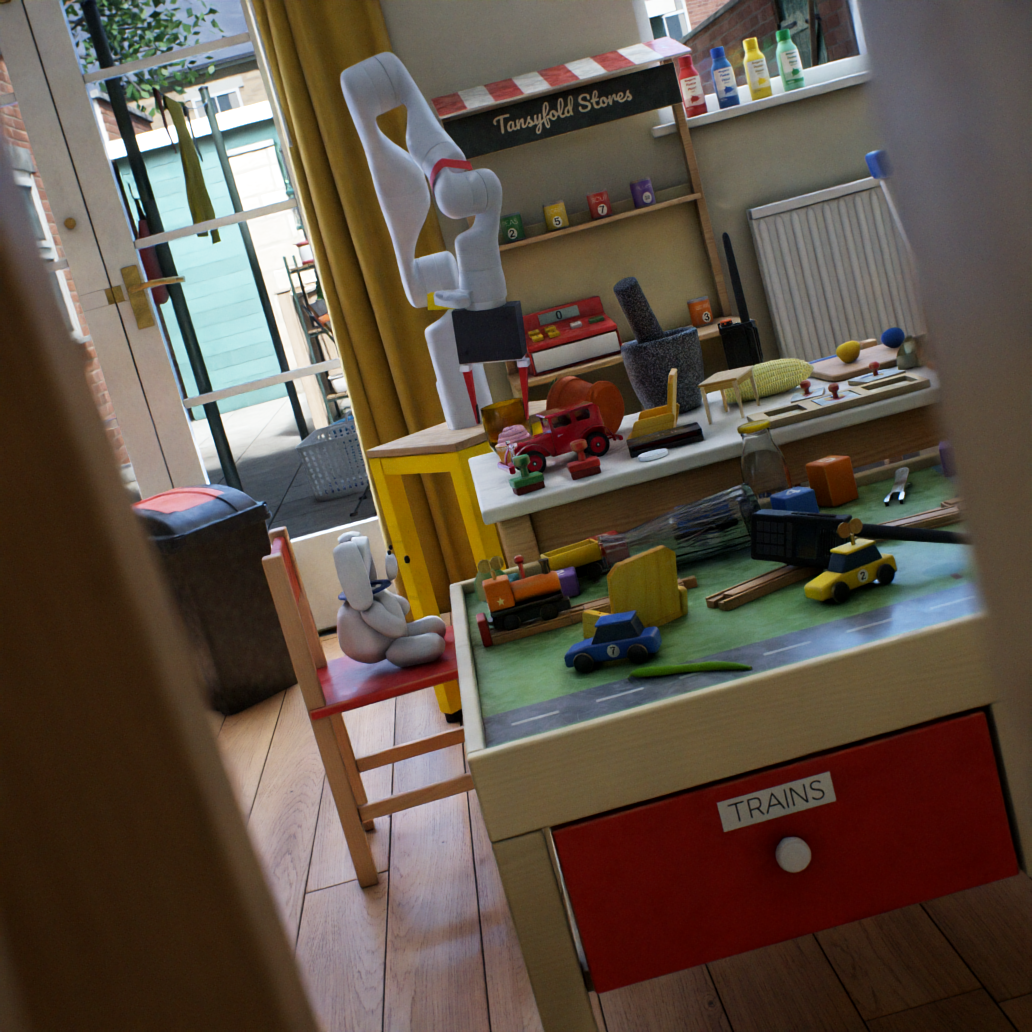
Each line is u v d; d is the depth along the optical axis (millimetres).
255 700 3634
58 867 171
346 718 3332
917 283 104
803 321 3878
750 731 1443
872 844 1472
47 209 10001
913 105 95
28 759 166
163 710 167
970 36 84
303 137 3661
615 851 1453
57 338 161
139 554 171
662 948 1473
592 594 1965
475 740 1473
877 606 1608
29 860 170
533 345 3652
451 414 2966
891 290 3884
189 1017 179
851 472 2089
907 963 1784
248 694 3619
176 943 175
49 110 3893
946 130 91
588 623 1754
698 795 1449
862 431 2230
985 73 83
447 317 2923
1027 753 108
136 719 166
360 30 3683
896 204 104
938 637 1442
